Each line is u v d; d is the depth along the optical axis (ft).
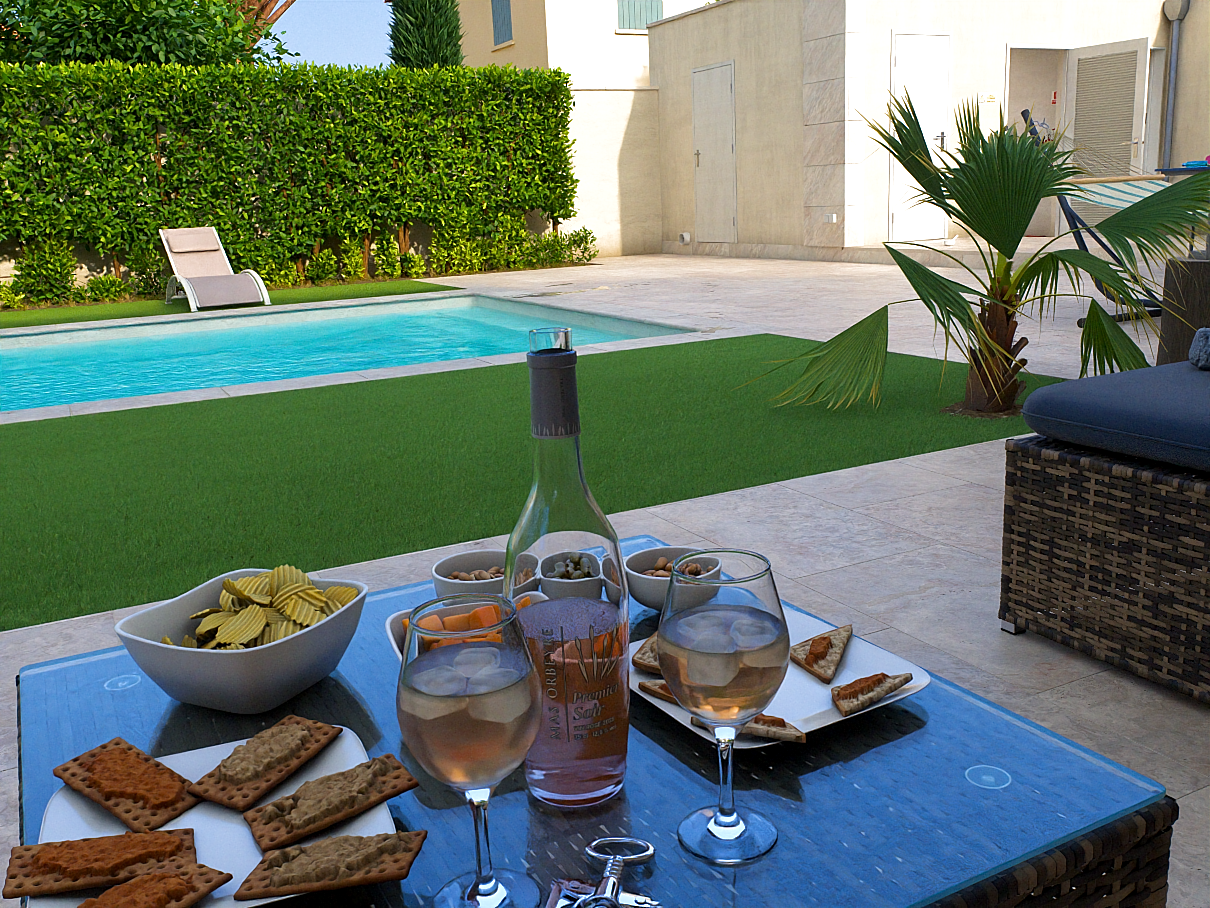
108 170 34.067
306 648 2.870
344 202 38.205
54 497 10.240
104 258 36.190
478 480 10.049
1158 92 41.019
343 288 34.492
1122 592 5.426
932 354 16.049
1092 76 37.744
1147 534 5.241
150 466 11.272
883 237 36.124
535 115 39.885
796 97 36.549
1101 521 5.476
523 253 40.782
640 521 8.581
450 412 13.471
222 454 11.648
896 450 10.417
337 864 2.054
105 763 2.475
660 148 44.802
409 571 7.671
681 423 12.147
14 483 10.906
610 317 23.588
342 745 2.598
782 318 21.272
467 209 39.393
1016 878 2.117
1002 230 11.256
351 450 11.654
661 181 45.118
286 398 14.957
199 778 2.511
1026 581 5.968
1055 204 40.094
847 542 7.844
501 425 12.560
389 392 15.090
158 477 10.814
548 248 41.163
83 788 2.410
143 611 3.022
